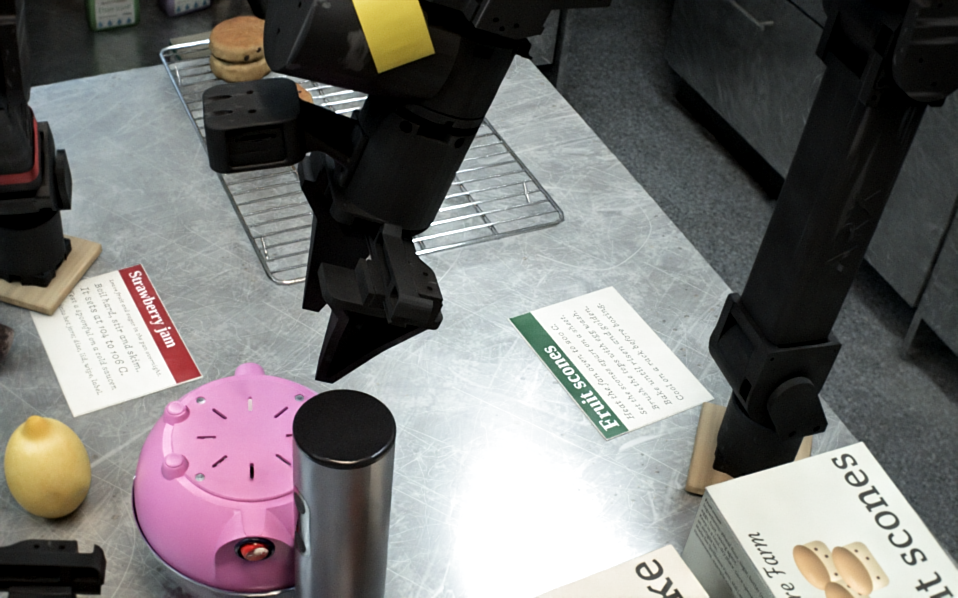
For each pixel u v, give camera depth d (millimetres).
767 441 856
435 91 571
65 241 1007
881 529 742
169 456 688
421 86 566
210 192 1108
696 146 2902
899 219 2301
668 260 1096
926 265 2255
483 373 966
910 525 746
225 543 664
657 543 853
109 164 1127
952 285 2198
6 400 892
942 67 645
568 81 3069
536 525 856
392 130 588
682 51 2876
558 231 1112
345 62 543
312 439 579
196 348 956
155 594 779
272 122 569
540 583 818
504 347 991
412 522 848
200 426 713
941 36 630
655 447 923
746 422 857
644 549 848
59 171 907
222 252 1046
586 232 1115
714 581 765
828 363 809
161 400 910
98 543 804
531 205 1129
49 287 975
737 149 2863
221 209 1091
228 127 566
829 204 717
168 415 713
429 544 835
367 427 588
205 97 590
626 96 3042
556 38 2872
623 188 1173
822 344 795
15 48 638
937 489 2131
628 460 910
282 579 691
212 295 1004
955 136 2111
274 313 995
